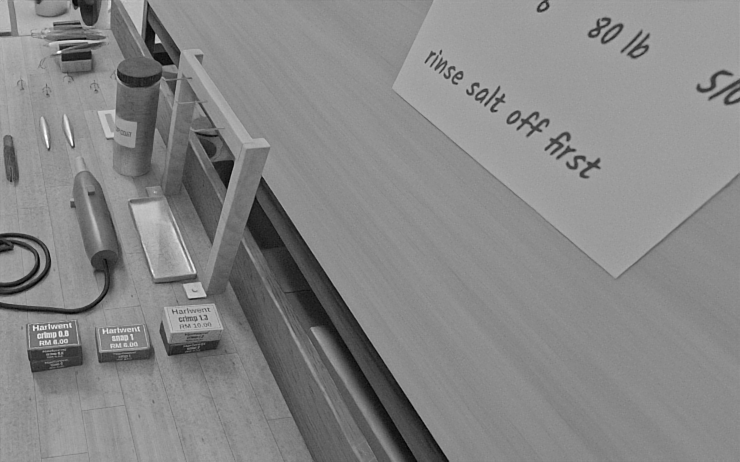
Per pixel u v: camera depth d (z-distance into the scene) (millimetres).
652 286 241
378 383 476
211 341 534
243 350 547
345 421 413
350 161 452
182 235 673
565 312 282
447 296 362
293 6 513
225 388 516
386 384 465
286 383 495
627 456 260
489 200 321
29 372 535
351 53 434
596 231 262
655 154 234
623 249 251
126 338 537
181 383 522
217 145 1280
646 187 239
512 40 295
